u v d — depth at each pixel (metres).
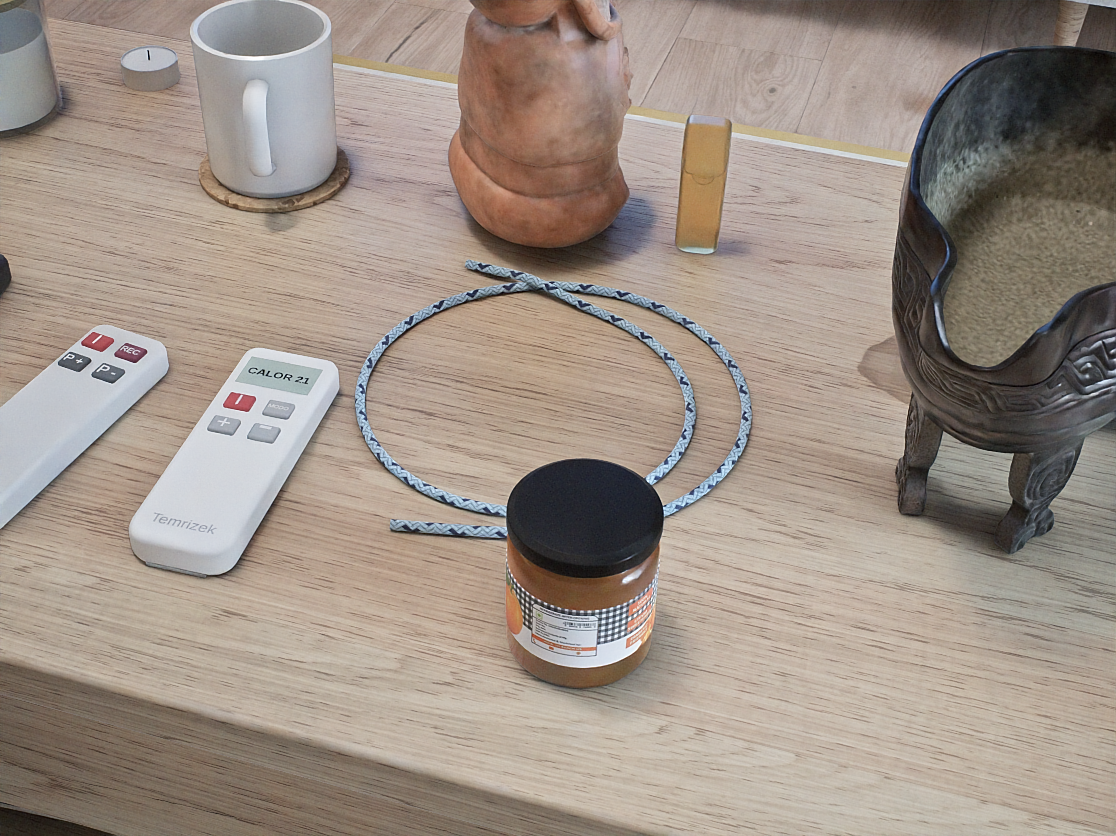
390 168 1.012
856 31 2.124
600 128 0.884
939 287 0.639
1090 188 0.851
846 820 0.641
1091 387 0.684
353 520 0.765
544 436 0.817
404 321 0.879
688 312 0.903
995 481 0.801
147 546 0.729
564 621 0.660
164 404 0.827
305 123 0.947
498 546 0.755
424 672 0.694
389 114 1.064
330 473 0.790
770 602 0.732
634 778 0.654
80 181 0.989
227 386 0.812
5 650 0.696
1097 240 0.845
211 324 0.881
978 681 0.699
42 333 0.870
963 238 0.839
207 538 0.727
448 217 0.971
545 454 0.806
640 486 0.671
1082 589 0.744
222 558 0.727
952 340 0.776
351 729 0.669
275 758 0.680
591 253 0.945
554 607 0.656
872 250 0.957
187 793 0.774
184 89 1.082
